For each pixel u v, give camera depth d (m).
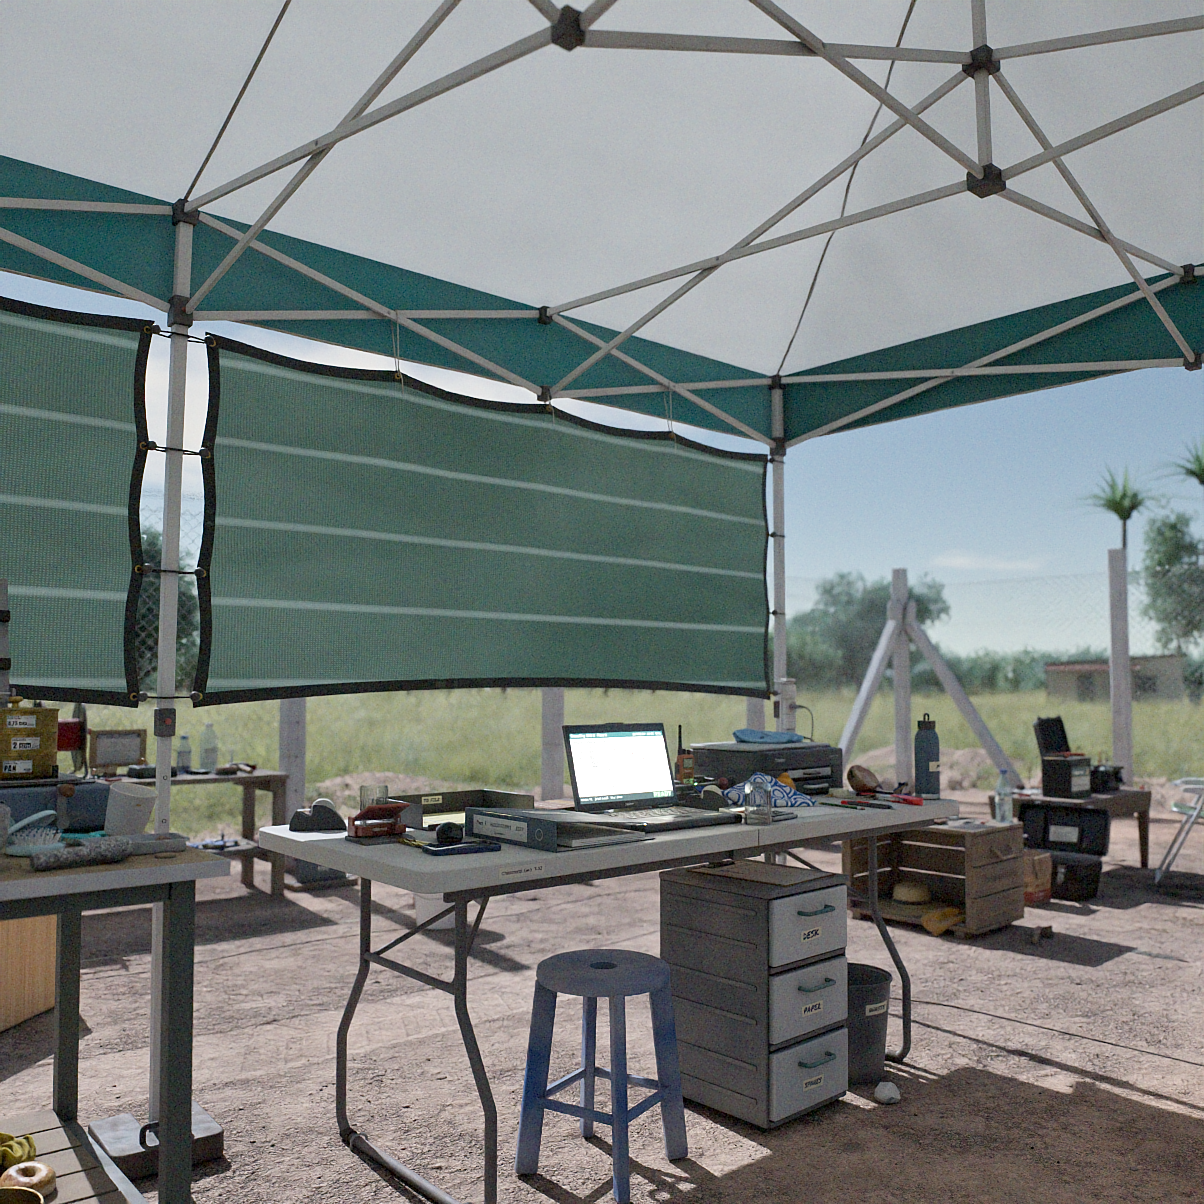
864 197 3.161
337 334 2.854
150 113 2.312
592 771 2.657
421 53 2.365
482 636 3.026
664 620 3.515
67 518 2.329
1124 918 4.807
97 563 2.359
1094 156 2.754
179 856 1.703
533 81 2.511
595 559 3.325
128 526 2.425
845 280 3.482
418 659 2.888
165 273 2.550
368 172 2.635
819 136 2.936
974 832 4.445
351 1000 2.474
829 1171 2.321
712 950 2.659
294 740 6.068
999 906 4.555
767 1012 2.528
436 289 3.068
